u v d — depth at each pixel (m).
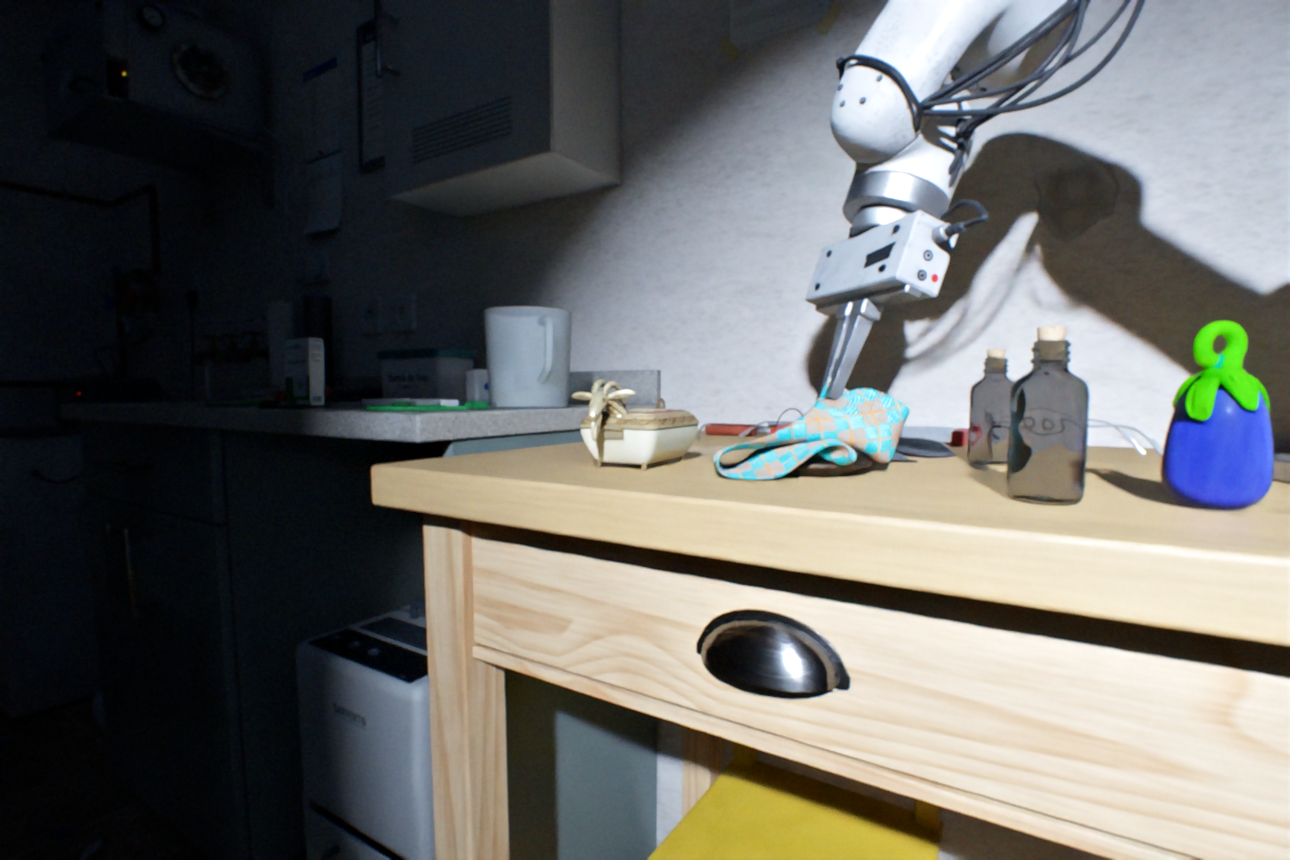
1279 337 0.658
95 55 1.374
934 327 0.841
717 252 1.002
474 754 0.562
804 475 0.469
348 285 1.531
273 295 1.720
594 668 0.481
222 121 1.548
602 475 0.481
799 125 0.917
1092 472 0.496
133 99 1.392
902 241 0.437
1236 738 0.281
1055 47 0.421
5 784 1.443
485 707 0.571
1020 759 0.329
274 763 1.080
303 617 1.115
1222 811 0.285
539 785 0.853
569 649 0.493
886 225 0.464
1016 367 0.793
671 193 1.039
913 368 0.859
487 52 0.989
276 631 1.075
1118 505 0.352
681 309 1.044
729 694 0.420
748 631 0.393
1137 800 0.302
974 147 0.799
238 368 1.853
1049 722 0.321
